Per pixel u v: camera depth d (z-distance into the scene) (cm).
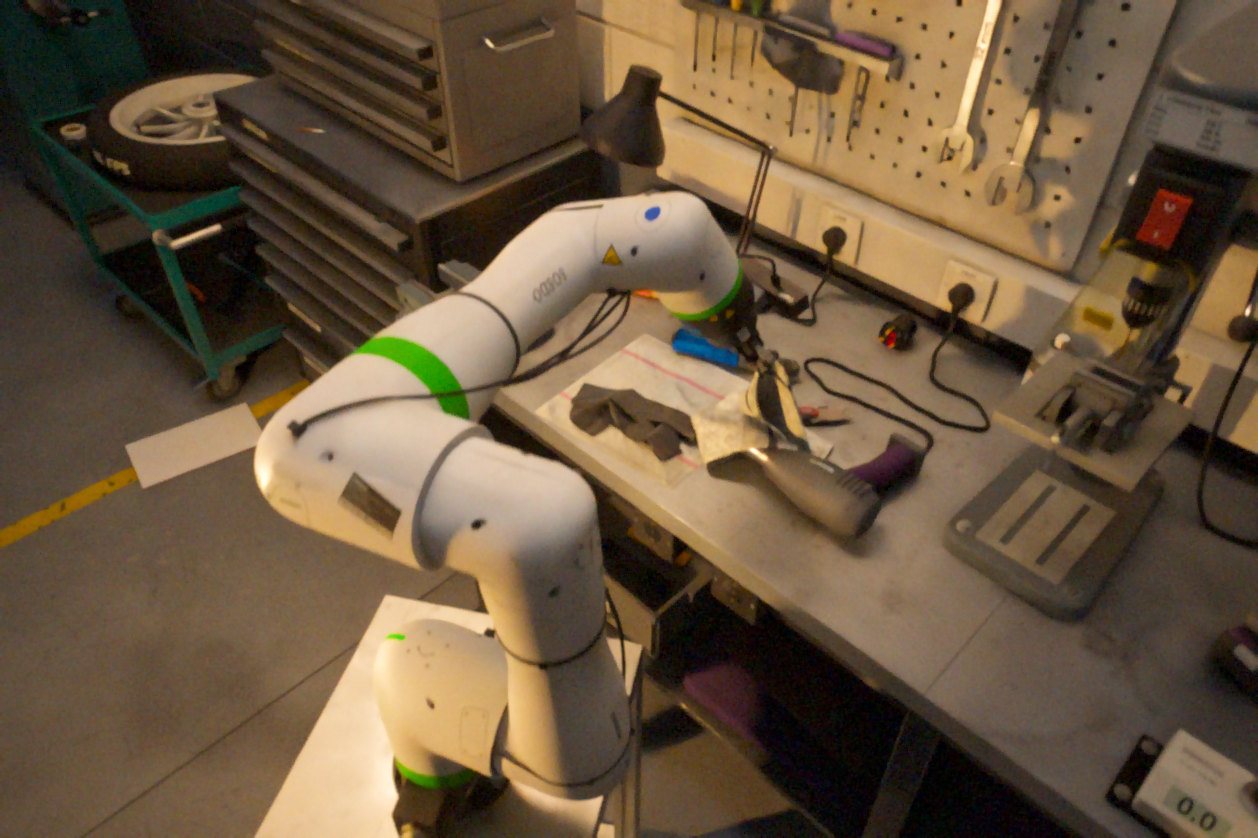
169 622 223.4
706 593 196.3
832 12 150.9
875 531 129.3
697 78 177.5
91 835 186.8
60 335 305.1
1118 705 110.2
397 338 82.9
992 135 141.8
